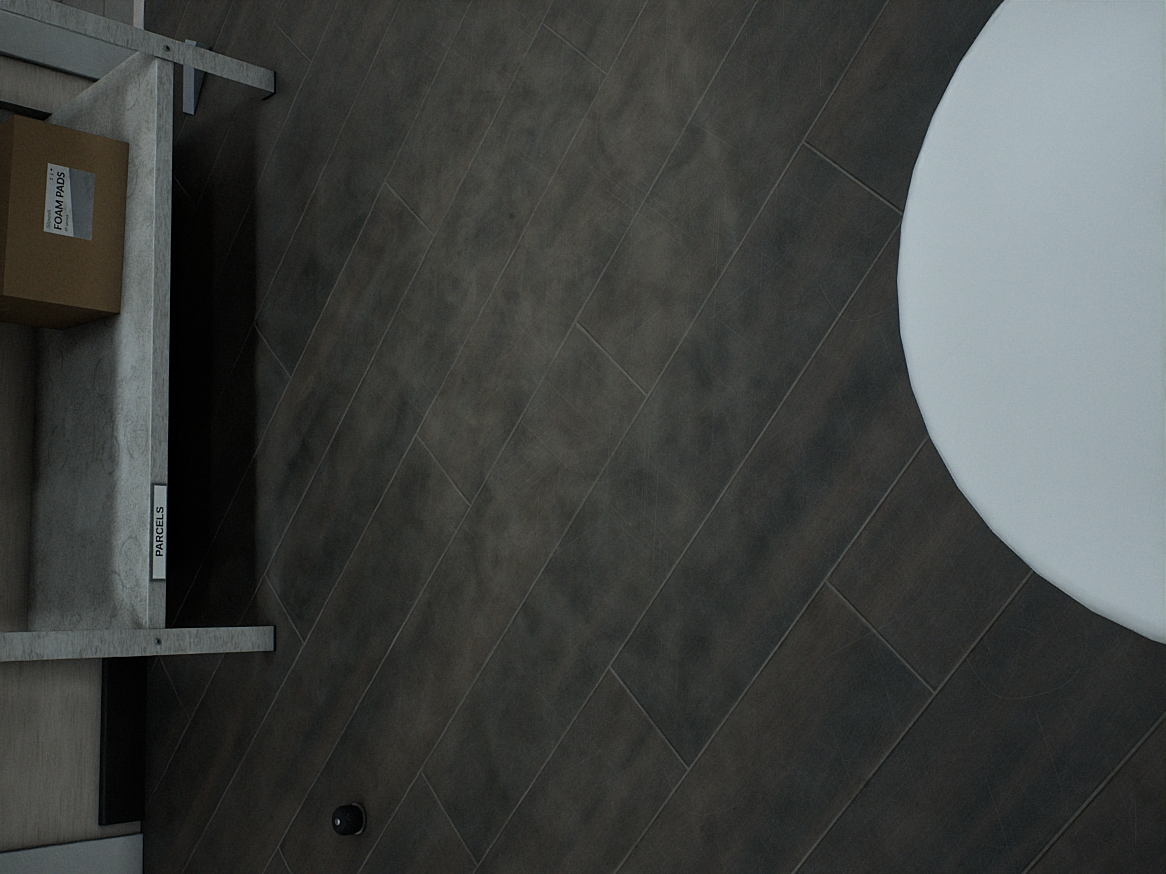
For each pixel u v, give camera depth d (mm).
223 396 2069
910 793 1147
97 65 2266
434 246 1713
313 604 1834
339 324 1854
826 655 1222
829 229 1266
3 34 2154
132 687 2141
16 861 1971
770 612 1273
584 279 1504
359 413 1799
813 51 1300
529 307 1568
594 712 1428
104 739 2097
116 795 2095
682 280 1396
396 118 1802
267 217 2024
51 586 1990
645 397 1418
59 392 2037
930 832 1130
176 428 2169
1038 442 509
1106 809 1025
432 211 1723
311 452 1874
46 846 2010
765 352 1307
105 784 2085
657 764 1357
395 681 1685
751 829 1265
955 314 540
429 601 1651
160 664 2132
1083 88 511
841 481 1229
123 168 1932
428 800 1615
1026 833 1069
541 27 1601
